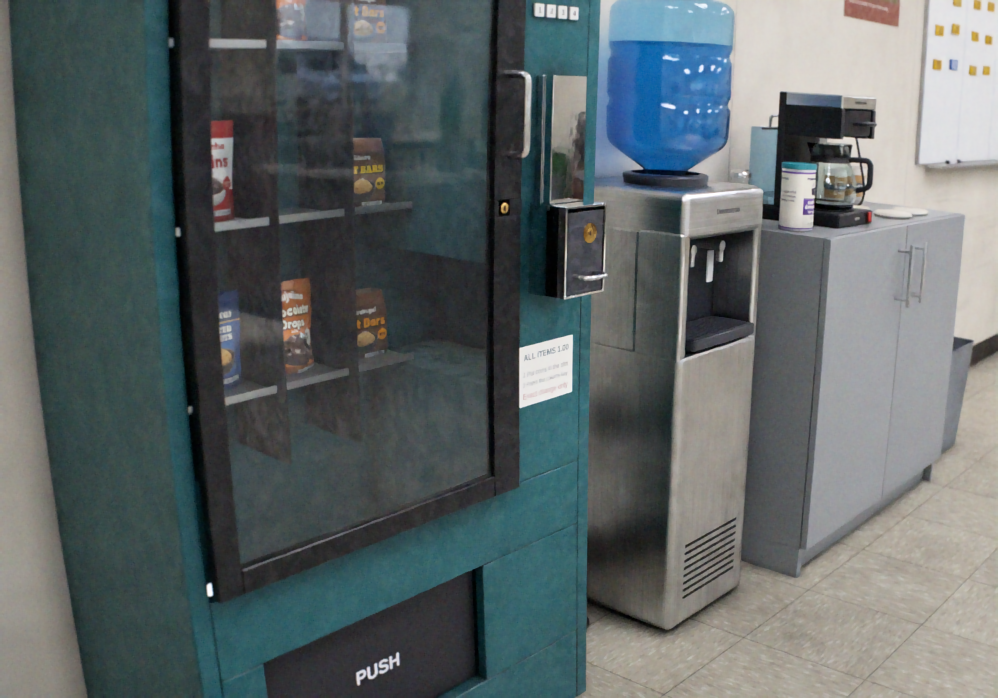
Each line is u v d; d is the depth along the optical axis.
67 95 1.211
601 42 2.325
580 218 1.645
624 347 2.252
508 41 1.511
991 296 4.925
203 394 1.205
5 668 1.441
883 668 2.245
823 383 2.536
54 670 1.510
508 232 1.593
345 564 1.467
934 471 3.465
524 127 1.525
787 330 2.546
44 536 1.468
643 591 2.357
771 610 2.494
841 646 2.335
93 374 1.297
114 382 1.263
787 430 2.600
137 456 1.262
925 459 3.239
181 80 1.104
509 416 1.672
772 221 2.691
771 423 2.622
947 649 2.329
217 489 1.243
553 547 1.861
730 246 2.384
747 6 2.779
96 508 1.374
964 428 3.929
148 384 1.206
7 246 1.351
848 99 2.561
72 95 1.202
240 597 1.322
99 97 1.161
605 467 2.349
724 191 2.209
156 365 1.185
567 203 1.661
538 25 1.586
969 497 3.247
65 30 1.188
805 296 2.500
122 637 1.413
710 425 2.322
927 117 3.880
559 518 1.861
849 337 2.611
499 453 1.668
